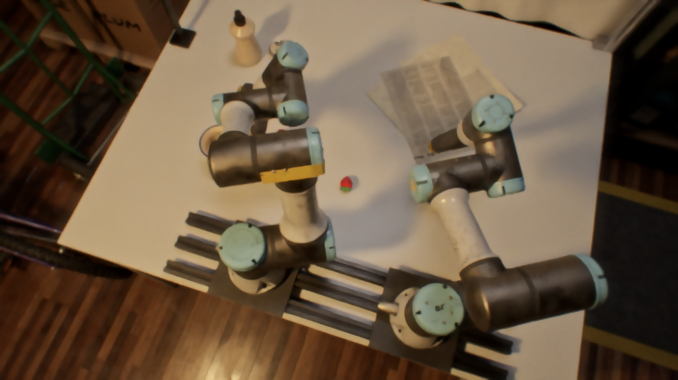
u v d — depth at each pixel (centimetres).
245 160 65.9
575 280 57.6
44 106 203.7
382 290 103.3
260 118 86.1
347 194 111.9
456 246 64.6
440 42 128.7
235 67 125.7
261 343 166.6
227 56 127.1
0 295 173.0
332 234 84.4
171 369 163.4
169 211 110.3
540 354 98.3
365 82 123.9
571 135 117.8
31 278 175.4
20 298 172.6
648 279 174.7
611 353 165.2
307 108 85.5
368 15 132.4
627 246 179.5
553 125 118.9
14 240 131.1
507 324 57.5
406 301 91.4
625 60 145.9
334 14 132.5
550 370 97.1
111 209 110.5
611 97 179.2
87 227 108.9
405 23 131.3
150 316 170.1
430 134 117.8
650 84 143.4
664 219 183.5
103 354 165.2
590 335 167.4
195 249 103.8
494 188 71.5
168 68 125.7
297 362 164.2
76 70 210.7
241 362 164.2
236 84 123.7
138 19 175.2
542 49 127.9
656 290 173.2
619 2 115.8
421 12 132.8
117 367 163.6
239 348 165.9
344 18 132.0
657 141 172.1
